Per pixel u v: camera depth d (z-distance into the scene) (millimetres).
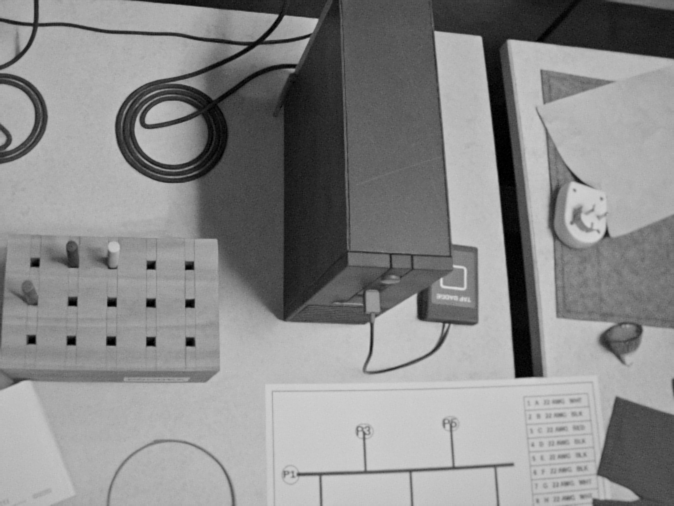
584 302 1029
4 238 967
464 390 965
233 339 956
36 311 826
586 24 1279
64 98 1052
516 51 1180
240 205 1026
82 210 995
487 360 985
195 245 878
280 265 1001
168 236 997
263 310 975
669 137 1153
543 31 1305
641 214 1094
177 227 1003
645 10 1232
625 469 945
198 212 1014
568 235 1038
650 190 1112
